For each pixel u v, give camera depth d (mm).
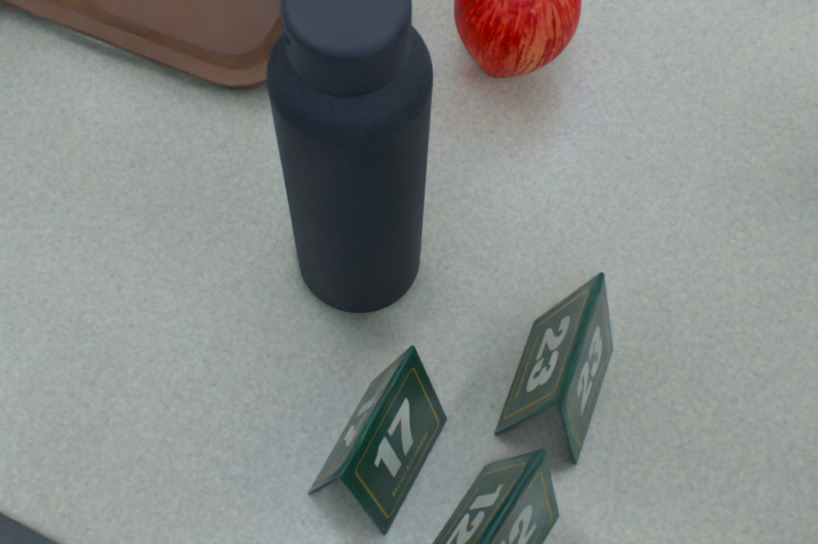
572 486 589
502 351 622
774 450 599
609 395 611
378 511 553
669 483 590
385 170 476
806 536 578
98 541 574
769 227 658
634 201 665
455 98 696
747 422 605
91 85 697
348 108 439
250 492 586
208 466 591
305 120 445
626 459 595
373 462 525
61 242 649
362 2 419
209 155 676
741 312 634
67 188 665
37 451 594
